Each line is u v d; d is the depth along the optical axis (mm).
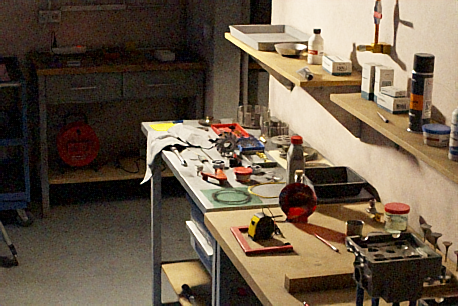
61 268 5344
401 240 2762
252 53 4116
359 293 2752
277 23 4664
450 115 3133
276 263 3136
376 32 3496
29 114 6309
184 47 6385
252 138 4272
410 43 3356
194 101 6329
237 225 3433
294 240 3321
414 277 2605
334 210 3604
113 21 6251
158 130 4516
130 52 6194
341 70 3712
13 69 5913
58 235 5786
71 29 6192
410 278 2602
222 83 5860
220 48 5780
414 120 3061
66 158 6096
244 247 3217
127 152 6465
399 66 3455
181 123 4644
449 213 3197
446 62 3125
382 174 3674
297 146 3623
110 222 6006
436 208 3282
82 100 5864
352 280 2980
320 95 3734
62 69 5724
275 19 4687
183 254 5579
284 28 4506
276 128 4429
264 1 6474
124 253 5566
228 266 3563
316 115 4276
